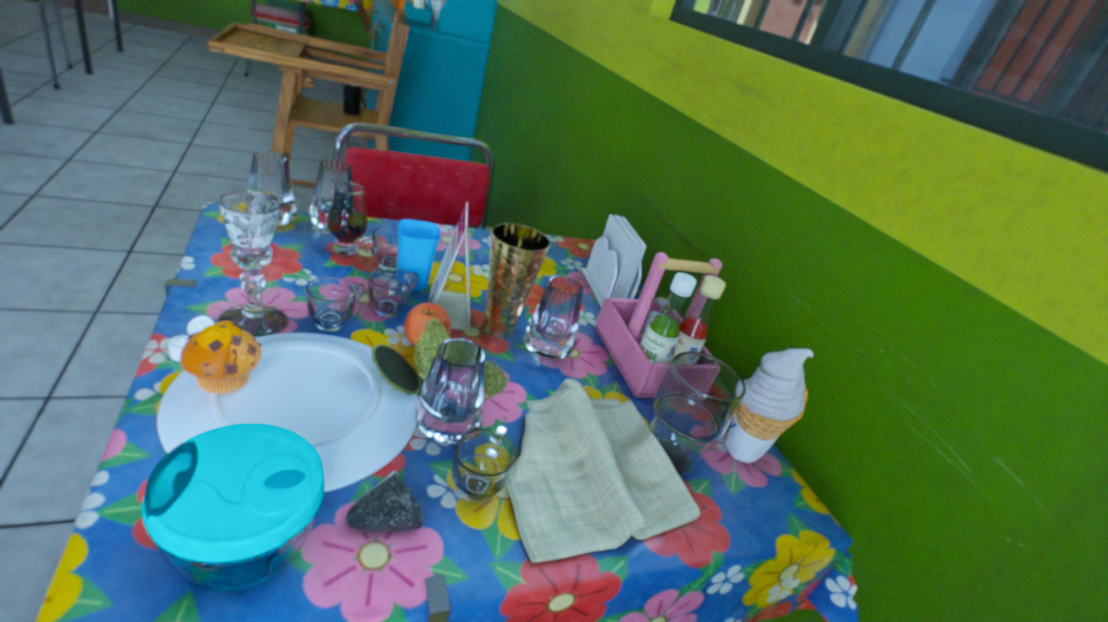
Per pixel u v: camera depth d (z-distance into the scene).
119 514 0.494
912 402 0.724
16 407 1.421
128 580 0.452
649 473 0.684
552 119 1.868
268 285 0.831
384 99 2.057
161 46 4.374
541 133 1.956
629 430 0.745
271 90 4.135
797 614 0.881
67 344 1.635
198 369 0.575
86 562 0.455
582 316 0.984
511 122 2.263
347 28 5.205
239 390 0.625
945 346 0.688
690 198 1.166
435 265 1.005
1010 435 0.622
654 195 1.291
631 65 1.407
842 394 0.819
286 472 0.467
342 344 0.744
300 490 0.460
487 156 1.442
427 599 0.499
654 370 0.799
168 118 3.218
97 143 2.740
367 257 0.970
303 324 0.776
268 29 2.169
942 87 0.757
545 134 1.921
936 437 0.695
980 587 0.644
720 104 1.090
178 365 0.656
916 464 0.717
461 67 2.602
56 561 1.149
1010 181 0.630
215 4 4.814
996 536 0.631
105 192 2.382
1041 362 0.598
